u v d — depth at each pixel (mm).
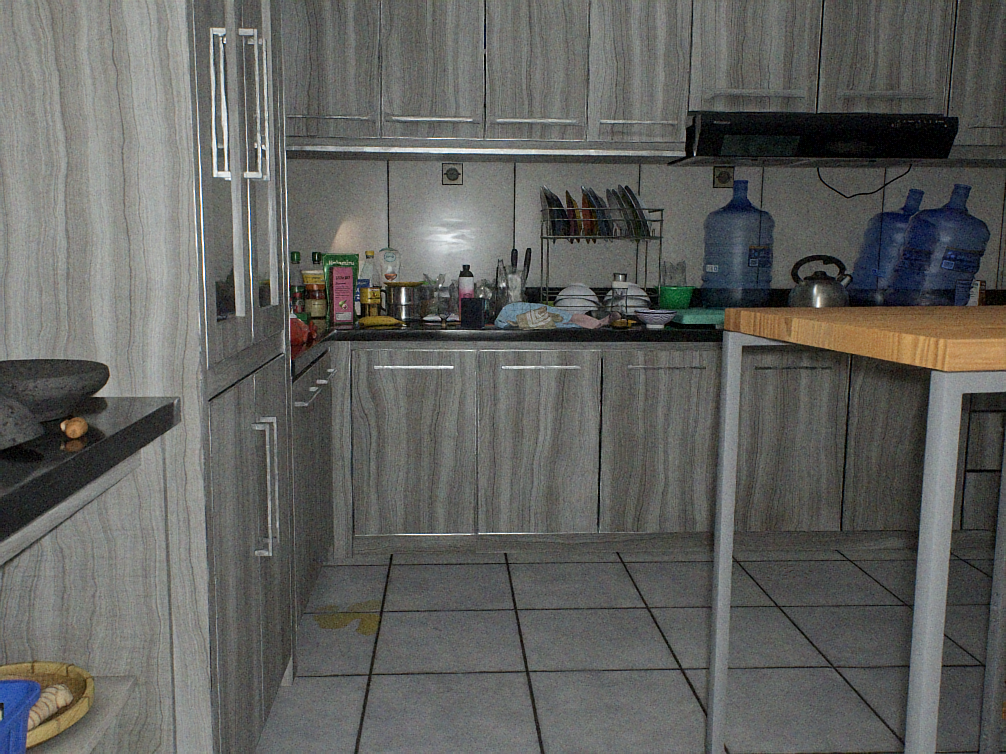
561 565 3119
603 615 2703
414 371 3093
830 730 2079
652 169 3652
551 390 3130
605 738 2031
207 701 1492
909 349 1038
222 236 2080
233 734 1639
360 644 2493
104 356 1405
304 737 2026
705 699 2210
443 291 3649
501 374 3112
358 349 3072
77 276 1386
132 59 1348
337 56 3187
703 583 2968
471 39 3205
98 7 1336
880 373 3190
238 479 1668
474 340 3070
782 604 2803
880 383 3195
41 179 1364
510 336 3075
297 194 3585
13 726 1040
